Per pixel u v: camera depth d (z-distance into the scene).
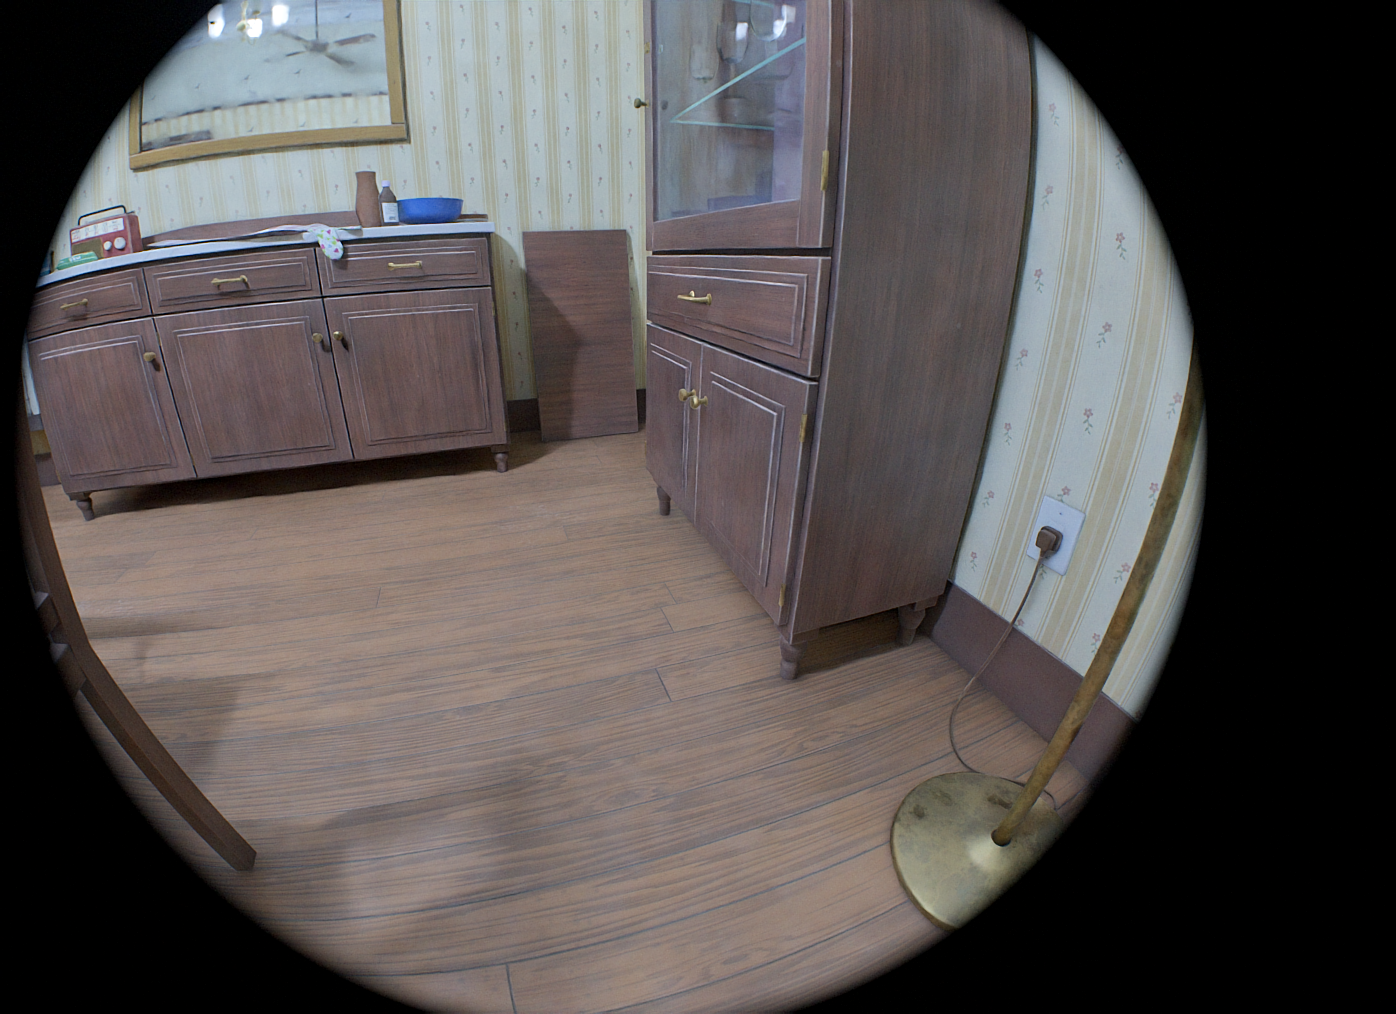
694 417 1.172
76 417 1.465
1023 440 0.816
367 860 0.661
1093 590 0.707
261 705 0.924
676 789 0.777
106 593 1.232
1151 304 0.577
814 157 0.657
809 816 0.719
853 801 0.734
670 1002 0.493
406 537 1.534
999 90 0.645
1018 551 0.842
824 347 0.732
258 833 0.680
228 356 1.549
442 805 0.752
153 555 1.427
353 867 0.649
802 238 0.711
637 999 0.498
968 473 0.885
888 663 1.005
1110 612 0.677
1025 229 0.755
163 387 1.529
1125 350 0.629
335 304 1.592
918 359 0.767
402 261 1.593
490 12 1.800
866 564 0.893
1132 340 0.616
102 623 1.112
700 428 1.146
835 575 0.882
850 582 0.898
